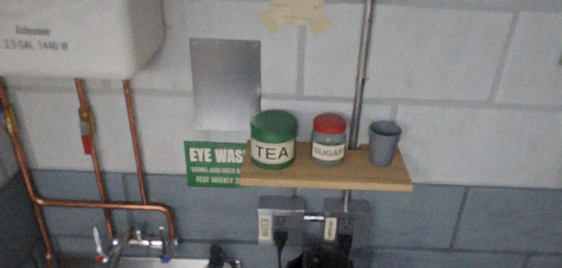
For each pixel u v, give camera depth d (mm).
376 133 886
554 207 1030
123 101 914
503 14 813
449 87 886
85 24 634
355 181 824
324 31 834
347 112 918
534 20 819
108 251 1022
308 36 840
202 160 977
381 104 909
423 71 870
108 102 916
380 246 1100
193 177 999
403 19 821
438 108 910
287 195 1026
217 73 876
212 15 824
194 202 1041
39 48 652
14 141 933
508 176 990
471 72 870
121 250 914
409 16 818
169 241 1046
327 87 890
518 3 805
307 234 1082
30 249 1051
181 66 875
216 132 946
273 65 871
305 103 909
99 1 617
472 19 819
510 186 1004
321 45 848
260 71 872
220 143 954
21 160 957
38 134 955
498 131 934
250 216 1059
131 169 997
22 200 1010
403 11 814
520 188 1007
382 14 817
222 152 966
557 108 907
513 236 1075
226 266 1041
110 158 983
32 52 656
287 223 993
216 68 871
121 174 1006
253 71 873
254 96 899
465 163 974
